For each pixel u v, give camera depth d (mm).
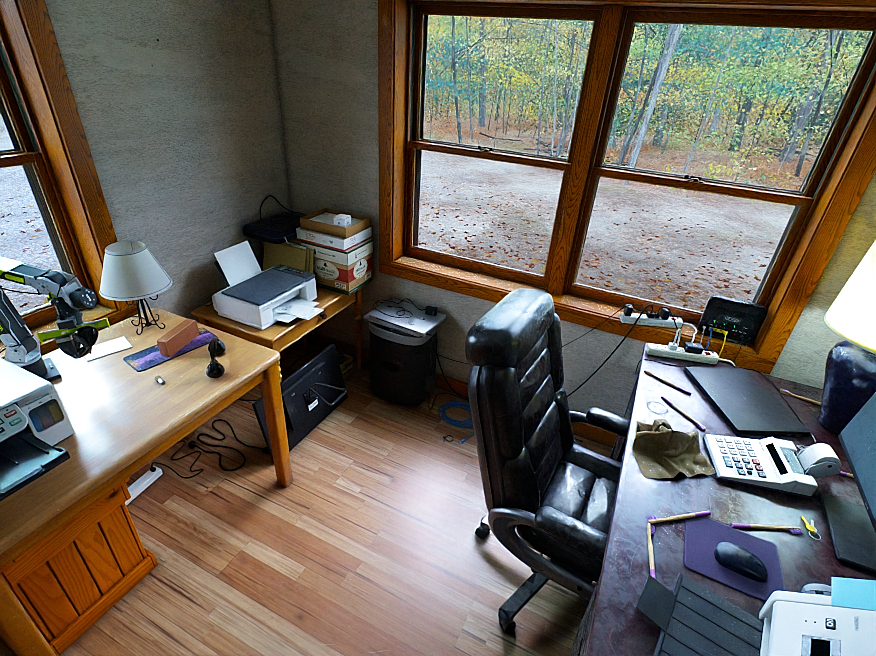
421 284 2689
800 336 1959
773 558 1202
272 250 2653
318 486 2251
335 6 2203
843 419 1591
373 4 2123
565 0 1804
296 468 2338
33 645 1292
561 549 1497
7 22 1544
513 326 1392
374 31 2175
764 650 984
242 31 2244
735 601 1101
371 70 2263
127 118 1883
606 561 1171
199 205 2288
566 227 2266
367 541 2015
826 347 1935
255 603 1766
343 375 3006
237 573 1861
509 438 1416
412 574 1899
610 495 1689
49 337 1490
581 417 1881
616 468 1781
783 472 1399
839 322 1481
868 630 872
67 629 1589
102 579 1674
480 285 2505
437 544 2022
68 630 1588
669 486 1393
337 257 2506
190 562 1889
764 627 1027
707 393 1771
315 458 2402
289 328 2270
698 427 1625
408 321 2578
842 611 925
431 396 2889
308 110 2511
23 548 1216
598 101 1975
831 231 1745
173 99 2031
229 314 2288
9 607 1204
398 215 2621
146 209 2054
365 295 2912
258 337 2202
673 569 1163
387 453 2460
